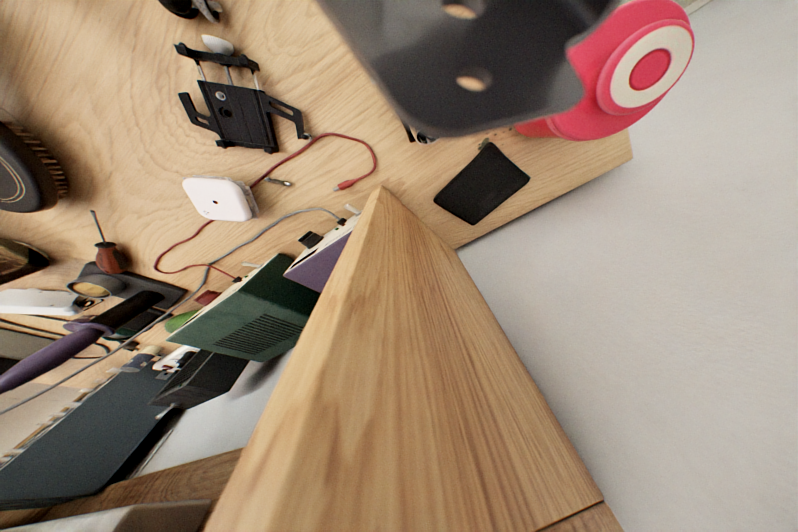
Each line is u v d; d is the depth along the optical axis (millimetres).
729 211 185
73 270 332
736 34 408
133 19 172
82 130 217
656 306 164
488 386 98
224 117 211
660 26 125
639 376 141
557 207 320
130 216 282
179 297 378
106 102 204
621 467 119
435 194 295
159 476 323
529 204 318
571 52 145
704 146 252
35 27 171
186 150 236
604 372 152
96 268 320
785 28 336
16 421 1677
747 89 283
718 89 316
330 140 241
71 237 295
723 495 98
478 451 63
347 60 198
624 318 169
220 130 219
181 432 462
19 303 321
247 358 352
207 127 216
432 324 100
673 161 261
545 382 167
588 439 133
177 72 194
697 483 103
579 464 112
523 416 103
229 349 328
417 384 64
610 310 179
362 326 64
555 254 256
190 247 321
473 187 279
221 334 299
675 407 124
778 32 338
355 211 263
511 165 264
